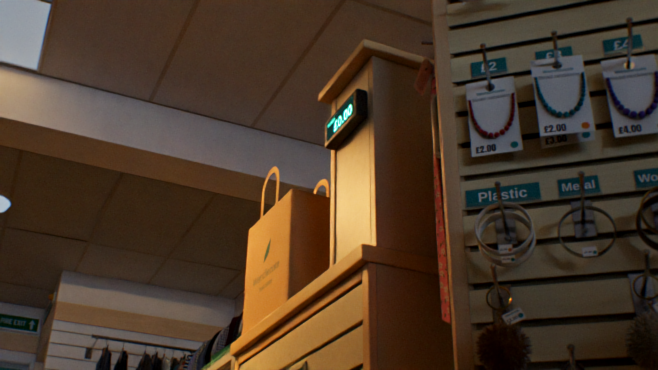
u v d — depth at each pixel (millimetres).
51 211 5228
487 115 1113
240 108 4279
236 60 3895
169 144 4197
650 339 852
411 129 1514
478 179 1106
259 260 1918
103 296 6207
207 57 3882
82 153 4179
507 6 1217
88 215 5272
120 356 5728
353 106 1525
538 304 987
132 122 4165
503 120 1100
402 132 1502
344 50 3787
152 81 4085
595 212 1017
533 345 966
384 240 1373
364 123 1522
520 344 900
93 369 5914
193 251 5749
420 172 1476
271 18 3602
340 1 3476
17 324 6874
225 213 5150
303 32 3684
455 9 1248
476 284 1036
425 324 1331
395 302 1326
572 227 1018
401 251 1374
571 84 1061
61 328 5951
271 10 3553
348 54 3814
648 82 1054
